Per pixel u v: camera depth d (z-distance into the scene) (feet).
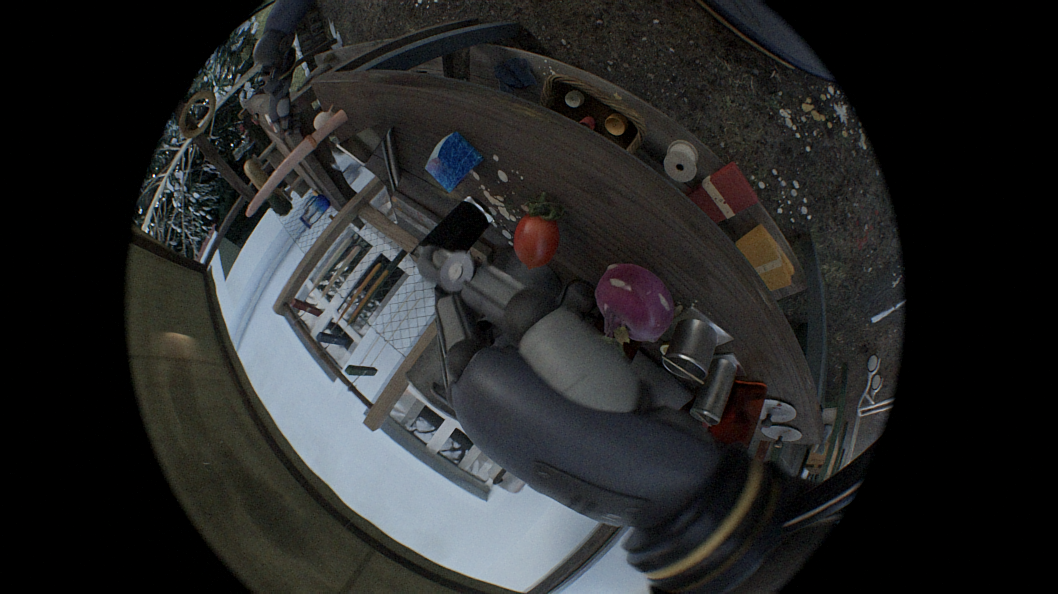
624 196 0.648
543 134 0.620
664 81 1.370
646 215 0.651
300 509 1.413
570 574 1.799
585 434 0.184
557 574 1.866
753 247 1.482
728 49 0.523
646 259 0.809
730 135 1.342
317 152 1.513
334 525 1.650
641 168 0.612
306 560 0.696
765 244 1.342
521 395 0.215
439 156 0.786
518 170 0.828
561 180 0.753
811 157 0.603
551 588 1.690
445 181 0.870
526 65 1.564
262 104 0.717
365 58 1.095
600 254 0.969
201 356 1.371
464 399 0.247
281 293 1.674
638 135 1.498
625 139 1.783
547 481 0.201
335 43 1.910
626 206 0.675
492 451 0.248
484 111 0.642
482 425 0.235
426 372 1.132
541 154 0.699
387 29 1.747
